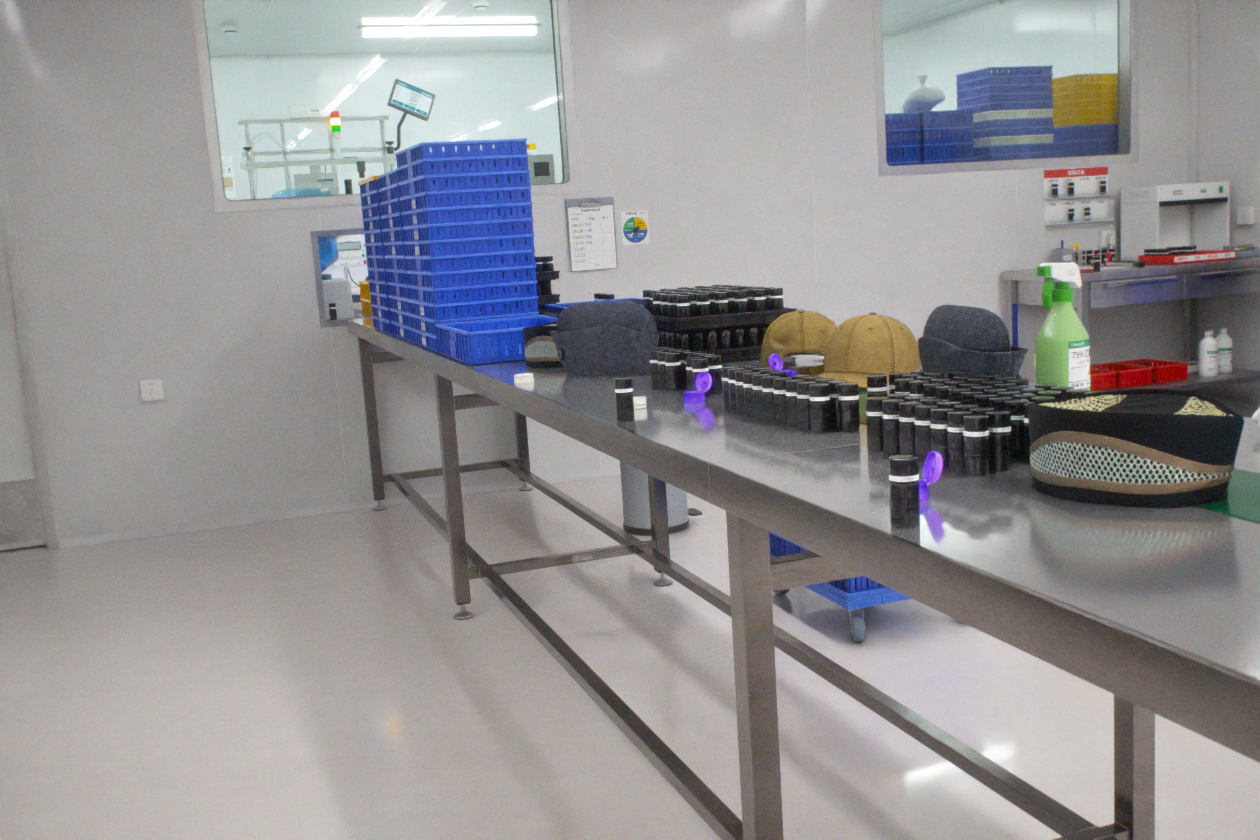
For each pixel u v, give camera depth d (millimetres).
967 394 1654
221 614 3959
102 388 5007
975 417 1472
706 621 3583
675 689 3078
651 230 5703
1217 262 6019
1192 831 2239
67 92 4832
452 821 2459
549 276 4094
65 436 4983
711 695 3024
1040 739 2660
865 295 6115
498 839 2374
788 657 3249
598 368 2719
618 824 2403
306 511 5333
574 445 5707
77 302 4937
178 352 5086
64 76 4822
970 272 6299
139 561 4714
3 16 4728
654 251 5720
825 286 6036
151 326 5040
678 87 5661
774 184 5879
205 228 5062
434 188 3418
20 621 4025
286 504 5307
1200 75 6572
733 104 5760
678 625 3563
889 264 6138
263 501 5273
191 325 5090
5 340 4926
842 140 5968
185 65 4961
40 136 4820
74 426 4990
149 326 5037
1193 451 1267
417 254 3623
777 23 5782
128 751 2911
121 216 4952
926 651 3228
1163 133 6590
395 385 5399
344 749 2842
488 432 5563
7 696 3334
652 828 2378
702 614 3649
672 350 2463
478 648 3476
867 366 2293
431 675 3286
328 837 2426
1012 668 3073
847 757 2633
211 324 5116
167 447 5118
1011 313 6311
